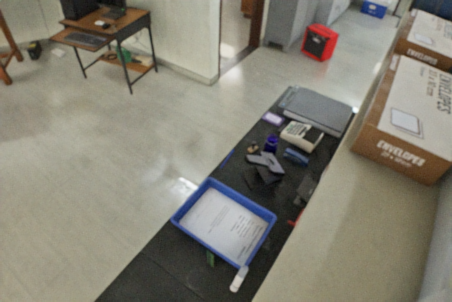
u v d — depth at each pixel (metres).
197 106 2.873
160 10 2.793
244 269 0.897
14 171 2.250
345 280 0.283
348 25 4.371
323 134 1.441
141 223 1.990
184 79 3.185
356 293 0.274
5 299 1.574
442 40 0.558
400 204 0.347
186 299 0.903
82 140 2.511
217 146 2.509
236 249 1.018
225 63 3.436
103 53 3.223
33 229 1.914
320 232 0.320
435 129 0.359
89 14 2.652
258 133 1.432
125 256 1.825
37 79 3.149
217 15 2.581
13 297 1.589
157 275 0.952
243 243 1.034
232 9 4.587
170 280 0.943
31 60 3.440
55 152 2.406
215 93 3.027
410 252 0.303
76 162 2.339
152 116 2.751
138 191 2.168
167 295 0.909
